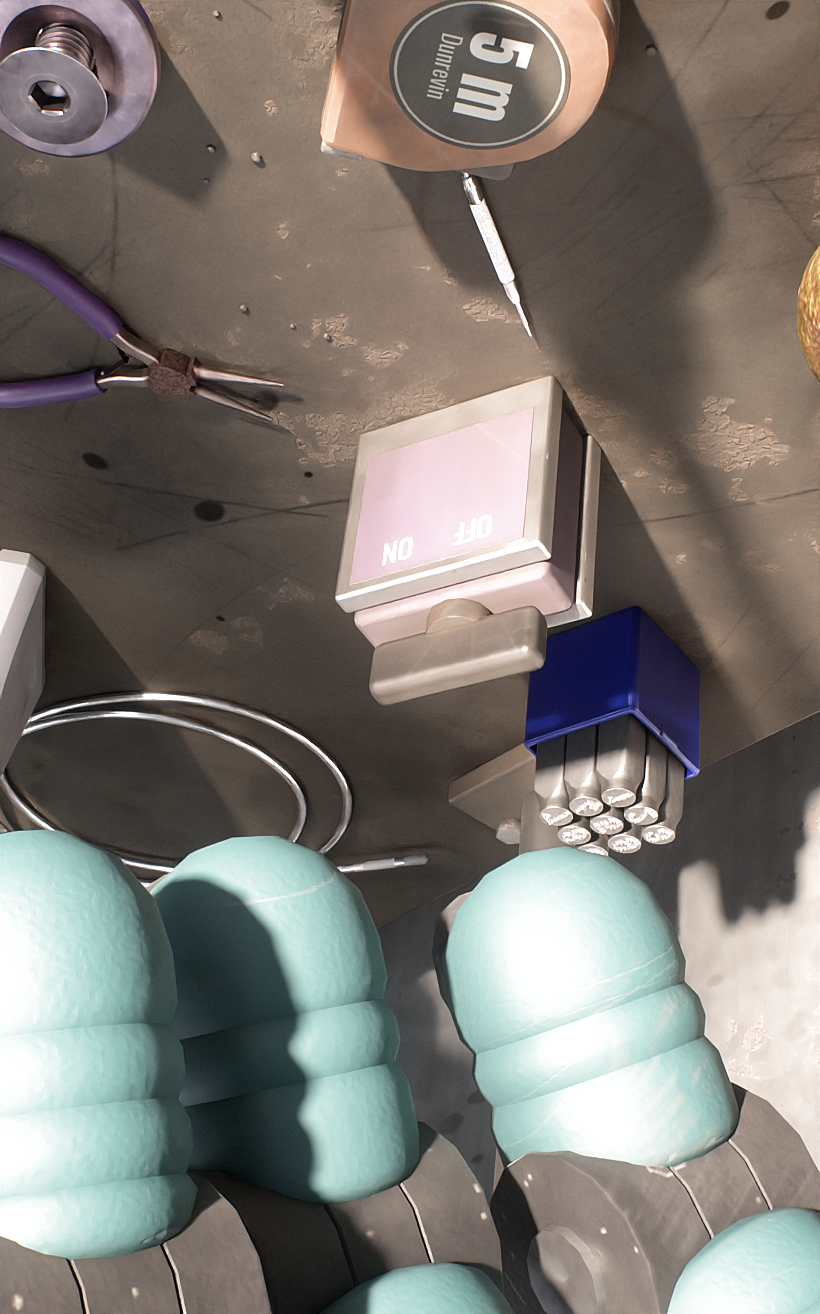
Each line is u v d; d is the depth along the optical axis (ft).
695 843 3.125
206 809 2.930
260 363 2.184
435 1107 3.319
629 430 2.214
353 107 1.754
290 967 0.287
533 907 0.311
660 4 1.778
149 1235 0.242
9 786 2.911
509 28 1.673
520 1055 0.309
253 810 2.920
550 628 2.510
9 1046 0.241
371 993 0.297
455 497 2.108
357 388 2.201
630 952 0.309
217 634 2.586
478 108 1.741
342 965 0.292
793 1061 2.746
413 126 1.764
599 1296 0.299
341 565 2.136
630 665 2.402
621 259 2.018
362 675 2.628
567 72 1.702
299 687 2.663
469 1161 3.184
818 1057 2.714
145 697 2.695
